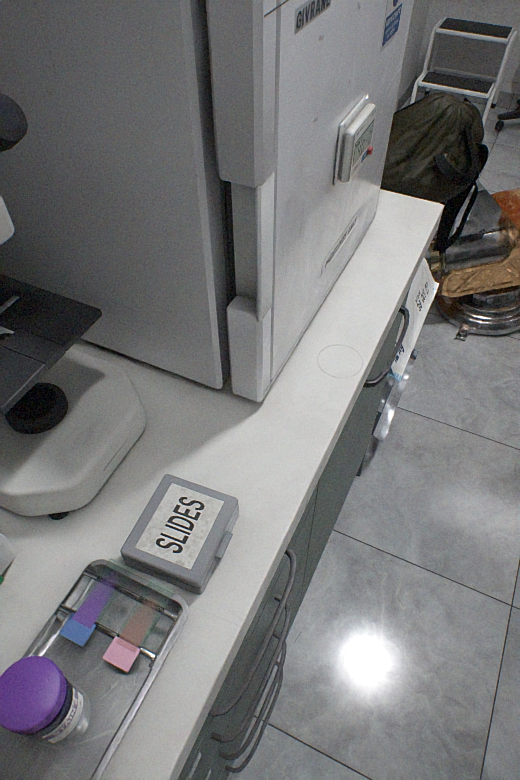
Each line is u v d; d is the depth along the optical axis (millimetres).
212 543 523
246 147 419
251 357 597
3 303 530
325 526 1161
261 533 564
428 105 957
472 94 2909
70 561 544
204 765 720
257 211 457
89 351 728
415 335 1431
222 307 588
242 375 628
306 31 420
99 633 499
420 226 920
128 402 602
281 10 372
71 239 588
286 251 551
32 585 528
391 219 933
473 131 990
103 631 478
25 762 436
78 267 618
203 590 522
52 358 486
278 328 615
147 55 401
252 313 557
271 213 481
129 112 443
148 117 438
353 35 519
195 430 647
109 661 461
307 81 455
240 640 524
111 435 574
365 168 735
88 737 447
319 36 446
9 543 521
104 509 580
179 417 659
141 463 617
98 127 467
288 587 628
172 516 540
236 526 569
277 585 783
